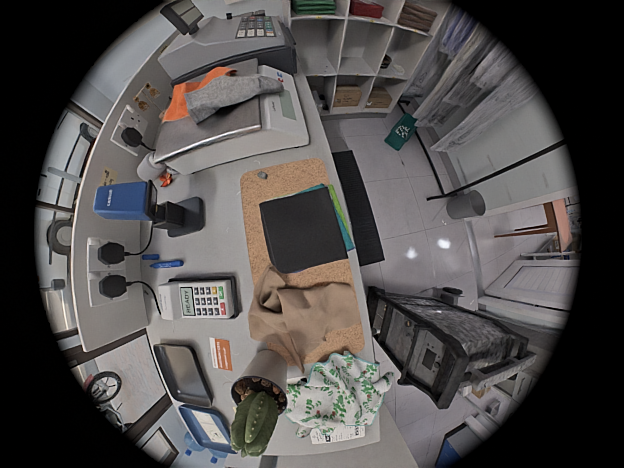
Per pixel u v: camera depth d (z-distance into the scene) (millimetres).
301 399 217
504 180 729
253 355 256
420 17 372
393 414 919
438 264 1160
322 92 1313
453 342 360
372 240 1198
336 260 261
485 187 921
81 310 116
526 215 1223
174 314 218
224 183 314
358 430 216
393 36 692
